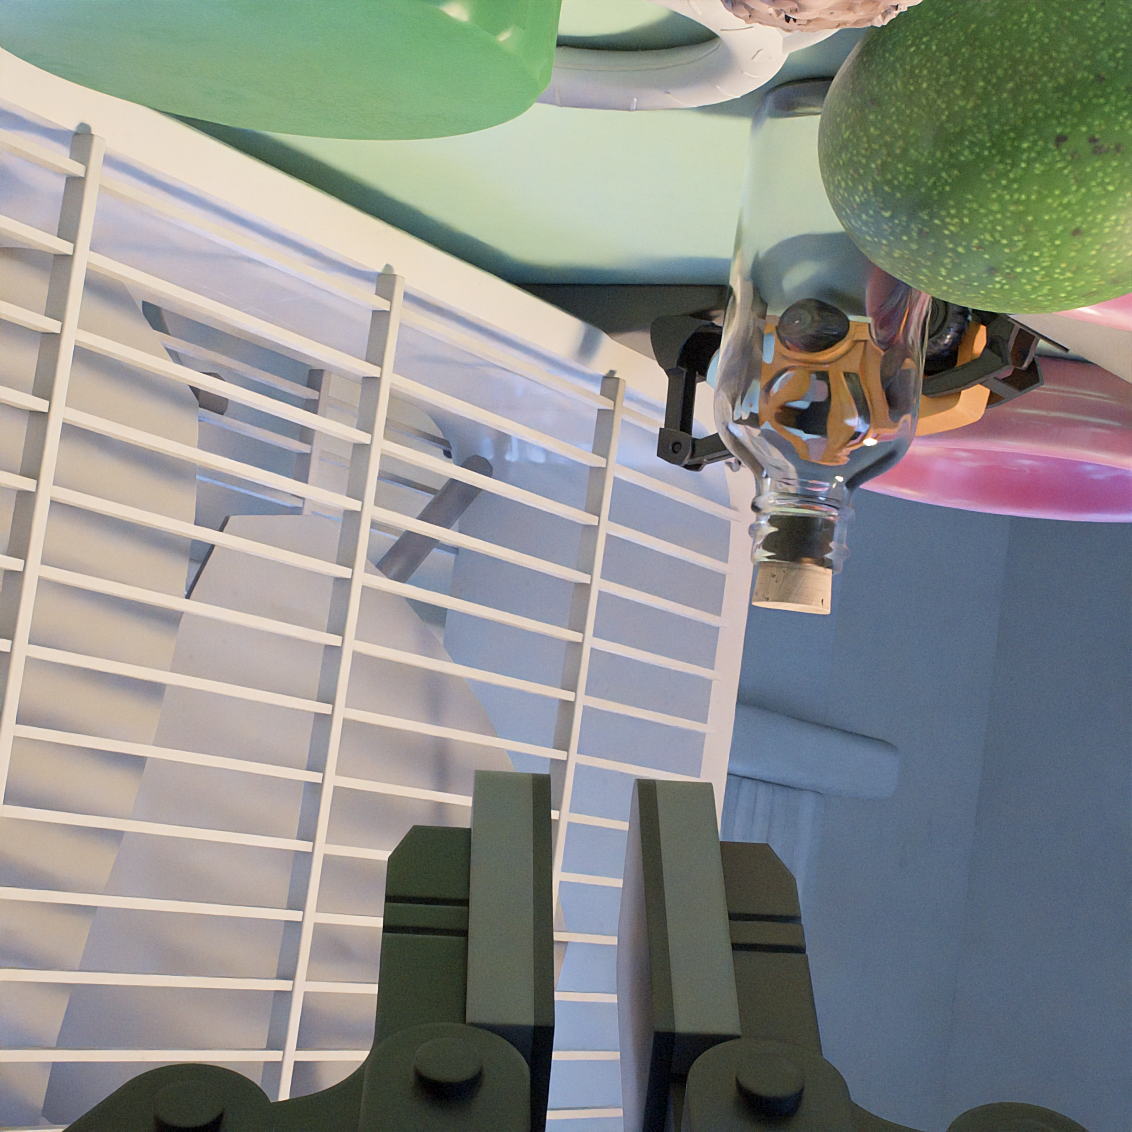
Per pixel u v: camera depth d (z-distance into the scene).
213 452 0.823
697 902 0.212
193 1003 0.634
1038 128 0.380
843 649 1.286
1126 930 1.399
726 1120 0.187
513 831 0.218
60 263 0.522
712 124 0.544
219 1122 0.182
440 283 0.637
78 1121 0.182
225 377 0.826
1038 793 1.436
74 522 0.562
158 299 0.689
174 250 0.625
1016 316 0.578
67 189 0.524
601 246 0.666
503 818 0.220
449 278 0.639
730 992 0.202
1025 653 1.452
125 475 0.572
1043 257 0.390
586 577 0.704
